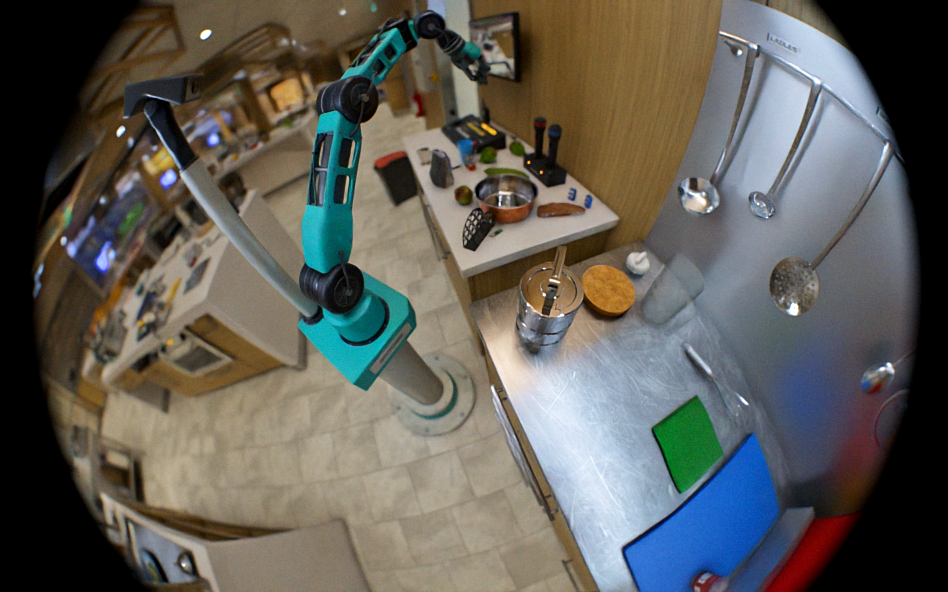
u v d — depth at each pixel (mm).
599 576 243
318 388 1422
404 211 2423
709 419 376
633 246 701
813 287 183
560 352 535
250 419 1266
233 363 1192
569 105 755
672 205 546
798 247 227
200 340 904
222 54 1251
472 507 997
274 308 1360
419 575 758
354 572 694
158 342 712
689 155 428
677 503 297
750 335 391
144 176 2102
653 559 229
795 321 257
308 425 1271
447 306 1723
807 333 224
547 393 486
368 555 814
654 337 525
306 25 2114
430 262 1975
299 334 1583
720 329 489
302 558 512
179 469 868
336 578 570
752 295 372
